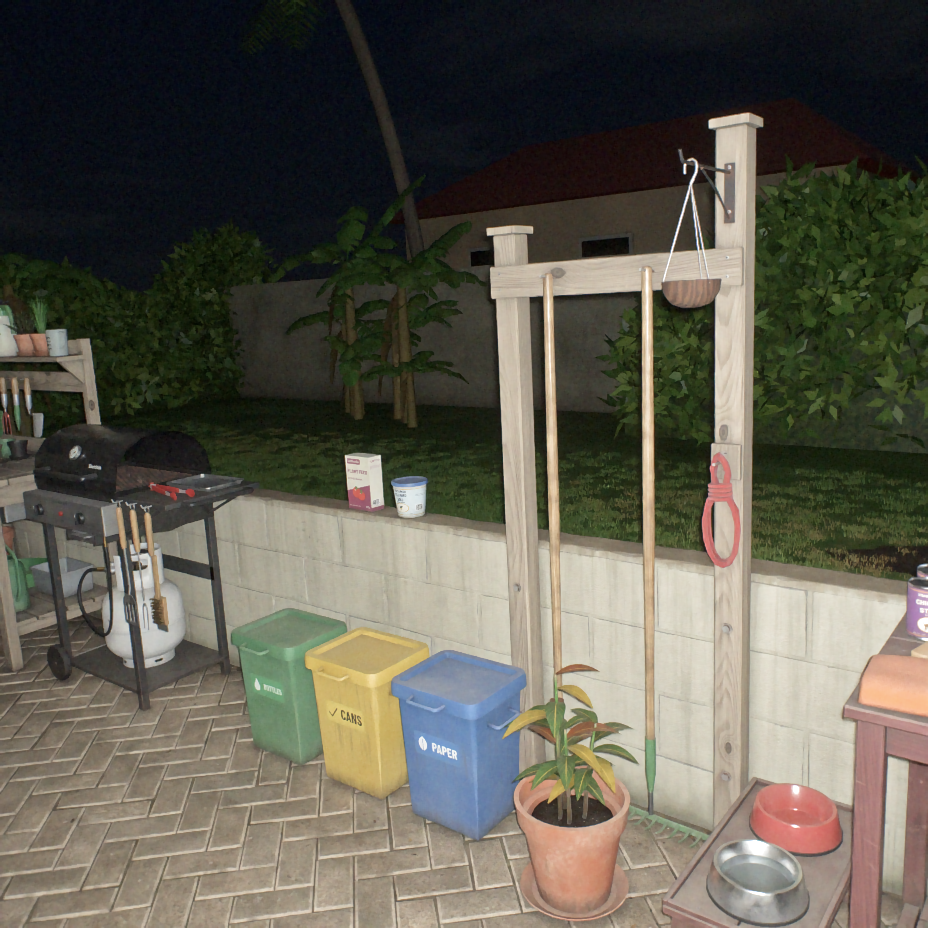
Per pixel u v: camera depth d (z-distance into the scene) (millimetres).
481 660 2482
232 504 3376
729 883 1701
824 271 7352
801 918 1680
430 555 2775
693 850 2242
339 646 2671
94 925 2079
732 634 2104
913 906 1960
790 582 2067
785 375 7583
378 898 2123
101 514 3009
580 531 5286
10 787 2718
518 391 2365
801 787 2013
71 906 2150
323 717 2621
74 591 3933
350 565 3022
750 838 1932
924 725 1377
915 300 6894
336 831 2404
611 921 2011
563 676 2533
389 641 2688
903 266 6982
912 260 6811
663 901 1734
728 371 1993
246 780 2689
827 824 1871
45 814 2560
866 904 1506
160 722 3103
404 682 2364
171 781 2705
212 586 3425
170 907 2128
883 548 4709
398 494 2821
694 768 2317
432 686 2359
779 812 2010
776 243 7908
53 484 3312
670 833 2317
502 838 2339
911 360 6810
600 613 2412
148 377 13177
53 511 3224
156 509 3171
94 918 2103
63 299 12262
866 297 7101
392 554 2879
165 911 2114
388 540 2878
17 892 2214
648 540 2114
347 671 2475
